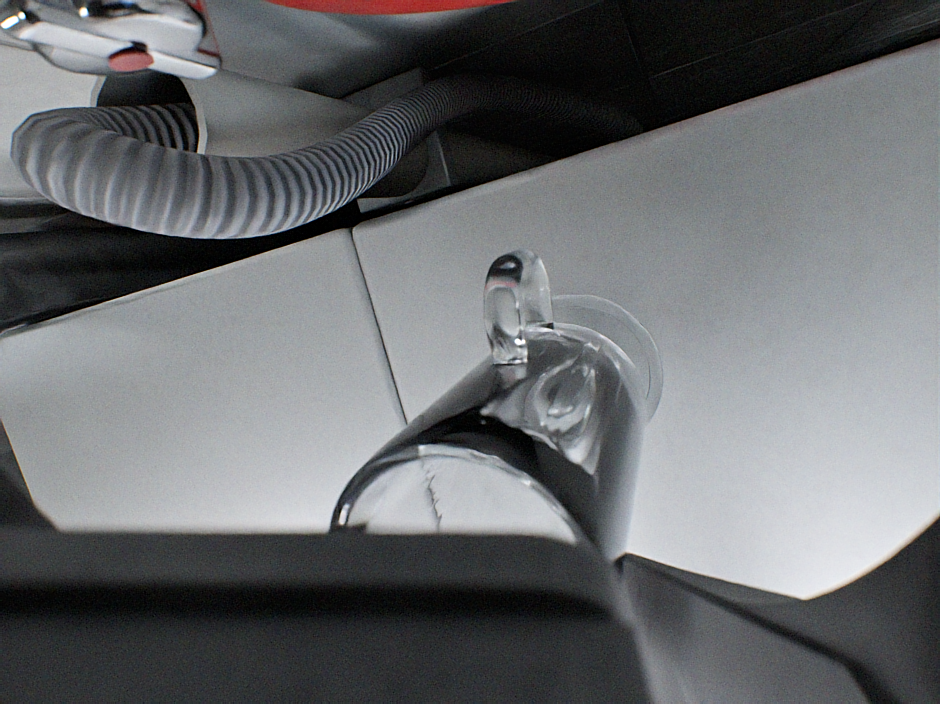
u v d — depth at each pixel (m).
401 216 0.259
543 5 0.341
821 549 0.235
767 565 0.243
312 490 0.306
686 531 0.250
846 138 0.204
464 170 0.463
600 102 0.552
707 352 0.232
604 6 0.373
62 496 0.365
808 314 0.219
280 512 0.315
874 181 0.204
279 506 0.315
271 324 0.292
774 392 0.228
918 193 0.201
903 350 0.212
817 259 0.214
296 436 0.301
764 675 0.070
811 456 0.229
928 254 0.204
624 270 0.235
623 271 0.235
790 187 0.212
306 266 0.279
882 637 0.052
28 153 0.166
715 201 0.220
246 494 0.320
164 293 0.308
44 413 0.354
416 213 0.257
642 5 0.391
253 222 0.190
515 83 0.452
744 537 0.243
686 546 0.251
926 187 0.200
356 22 0.296
